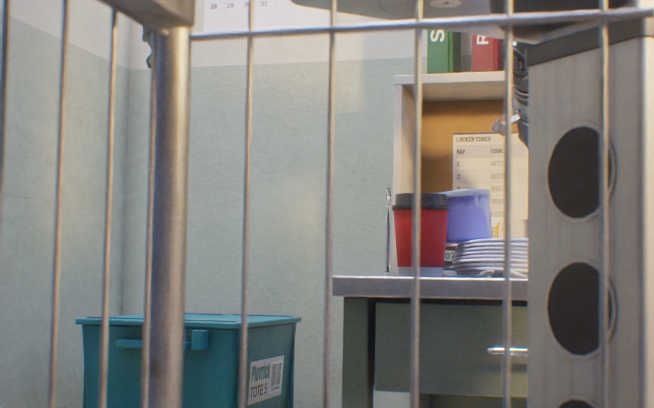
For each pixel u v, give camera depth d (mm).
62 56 493
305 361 2168
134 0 527
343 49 2192
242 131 2243
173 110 602
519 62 1622
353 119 2176
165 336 593
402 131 1930
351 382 1514
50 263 2001
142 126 2311
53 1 2013
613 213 701
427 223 1503
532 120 779
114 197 2258
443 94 2018
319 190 2185
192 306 2247
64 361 2051
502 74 1874
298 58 2219
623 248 691
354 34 2188
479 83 1902
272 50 2237
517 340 1438
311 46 2213
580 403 719
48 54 1995
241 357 589
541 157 768
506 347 547
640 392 672
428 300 2034
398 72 2156
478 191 1563
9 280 1865
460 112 2083
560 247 745
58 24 2031
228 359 1727
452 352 1462
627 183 691
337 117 2186
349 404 1513
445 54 1921
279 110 2223
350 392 1513
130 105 2323
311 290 2175
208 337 1735
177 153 601
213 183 2254
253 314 2094
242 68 2254
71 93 2080
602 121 542
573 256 733
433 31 1931
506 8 561
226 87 2261
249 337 1793
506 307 549
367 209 2154
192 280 2252
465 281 1448
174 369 594
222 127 2257
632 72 691
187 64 609
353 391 1512
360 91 2176
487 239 1526
